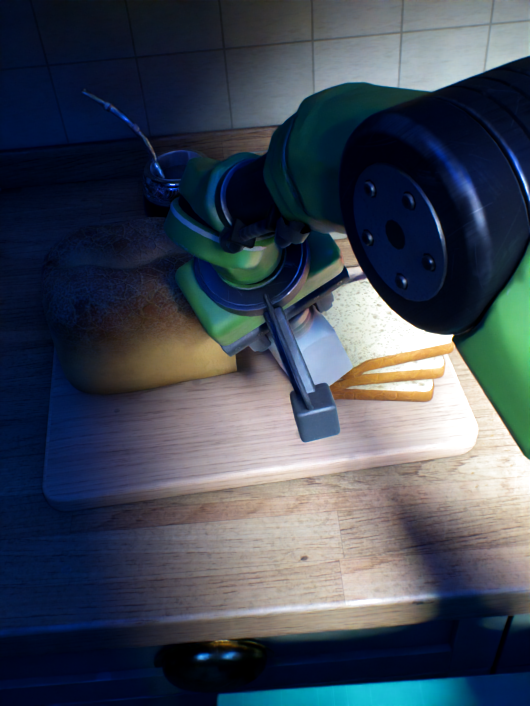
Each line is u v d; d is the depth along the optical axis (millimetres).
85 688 709
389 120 203
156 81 916
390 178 209
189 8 861
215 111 946
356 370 657
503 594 568
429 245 206
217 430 667
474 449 657
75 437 672
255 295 465
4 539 627
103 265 653
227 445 654
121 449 659
